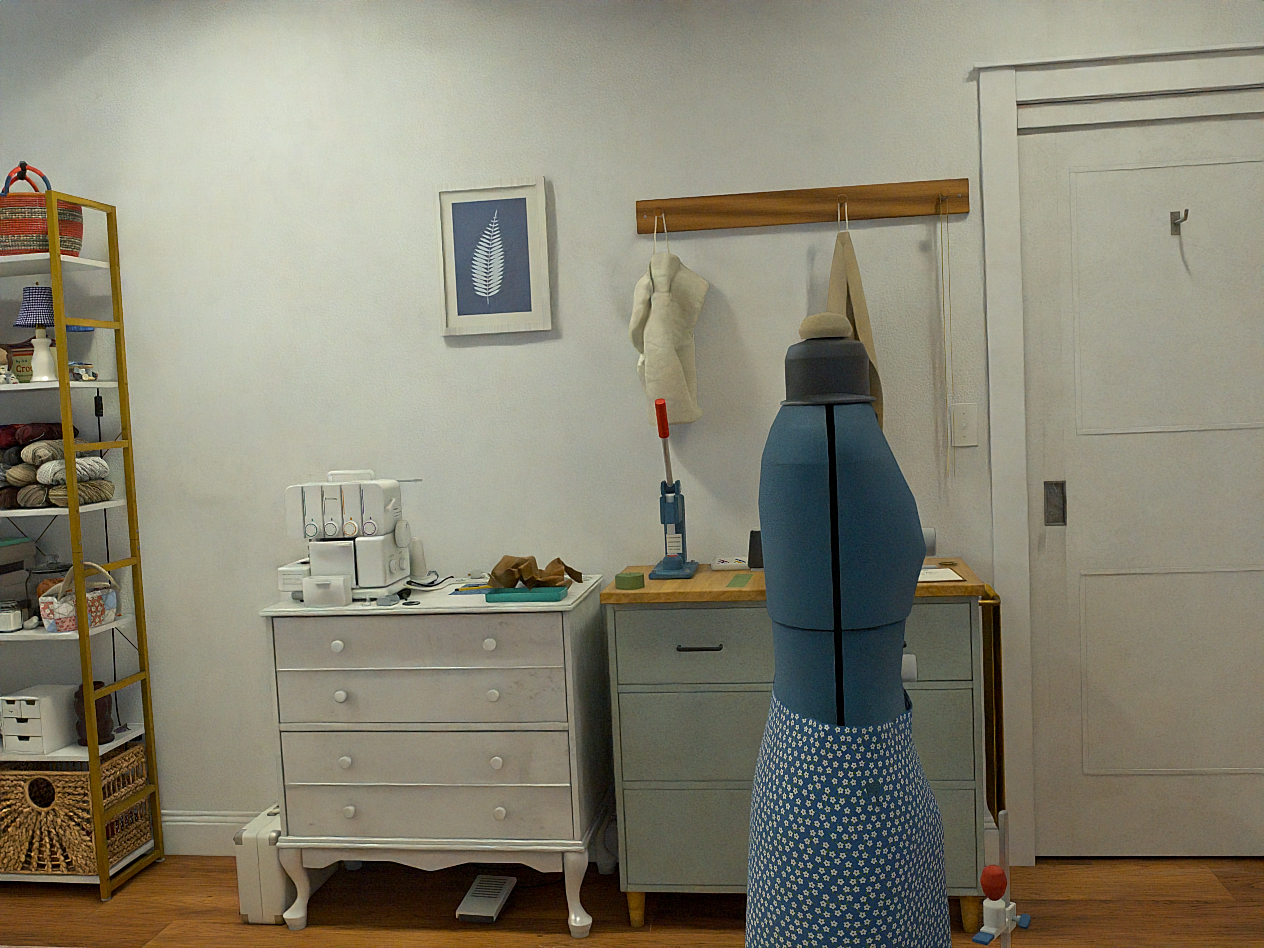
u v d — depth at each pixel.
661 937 2.903
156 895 3.289
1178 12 3.022
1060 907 2.954
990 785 2.992
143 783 3.520
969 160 3.124
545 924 3.005
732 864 2.898
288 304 3.427
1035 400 3.167
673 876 2.921
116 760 3.384
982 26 3.095
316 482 3.153
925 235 3.154
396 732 2.959
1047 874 3.156
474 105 3.306
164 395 3.504
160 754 3.589
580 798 2.922
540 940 2.917
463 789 2.944
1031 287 3.147
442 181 3.335
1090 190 3.108
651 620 2.883
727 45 3.194
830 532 1.353
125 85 3.453
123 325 3.451
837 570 1.495
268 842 3.047
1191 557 3.136
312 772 3.000
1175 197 3.078
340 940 2.963
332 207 3.387
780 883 1.409
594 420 3.320
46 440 3.271
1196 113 3.041
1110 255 3.112
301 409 3.444
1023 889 3.071
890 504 1.365
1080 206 3.114
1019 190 3.134
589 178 3.274
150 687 3.521
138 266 3.487
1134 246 3.102
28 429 3.224
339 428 3.431
